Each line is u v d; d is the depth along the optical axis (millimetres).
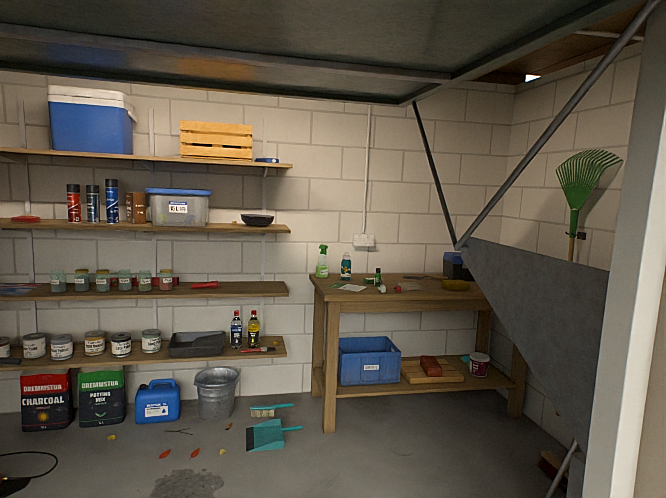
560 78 2810
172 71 1788
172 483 2267
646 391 965
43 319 2829
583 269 1087
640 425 975
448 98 3168
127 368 2982
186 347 2698
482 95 3219
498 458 2592
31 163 2687
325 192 3084
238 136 2844
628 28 914
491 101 3240
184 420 2842
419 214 3257
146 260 2903
